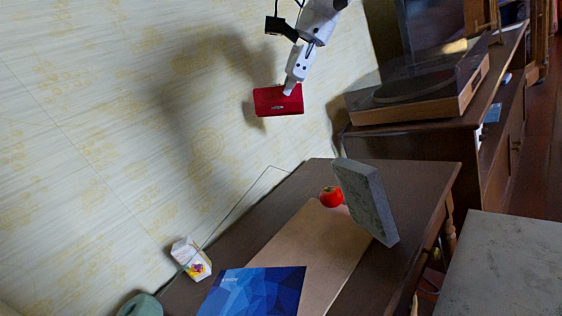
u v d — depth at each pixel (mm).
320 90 934
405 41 1051
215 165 662
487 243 418
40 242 444
